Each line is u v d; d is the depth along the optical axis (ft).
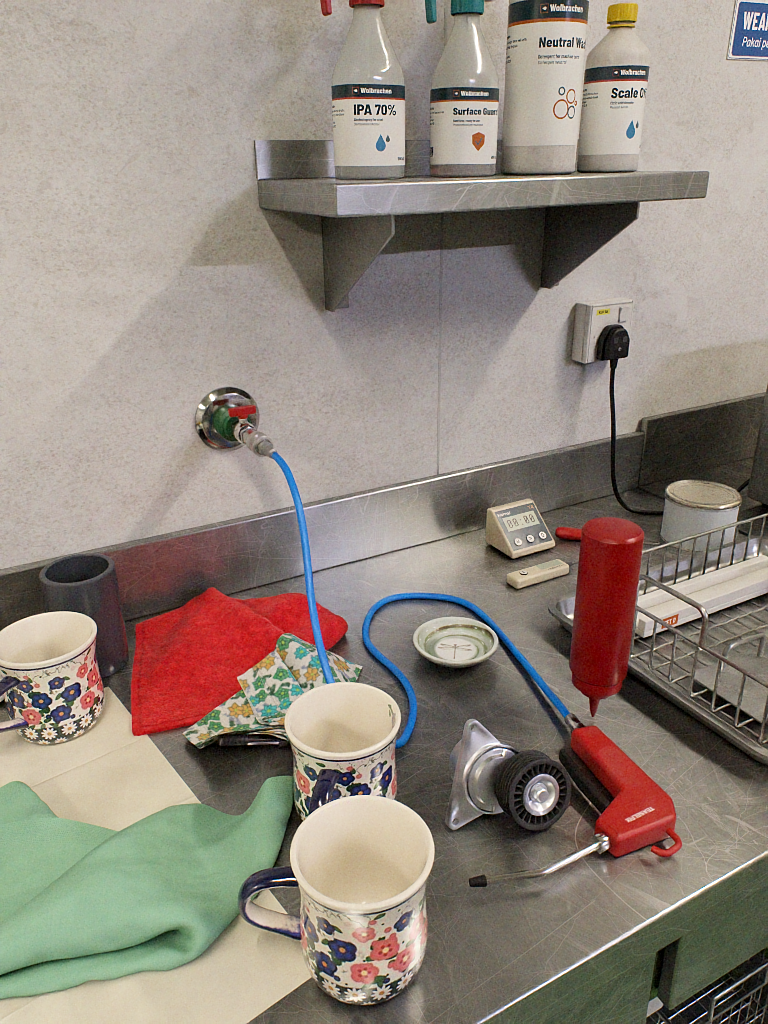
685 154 3.965
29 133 2.613
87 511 3.118
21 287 2.748
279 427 3.394
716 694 2.744
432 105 2.917
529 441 4.111
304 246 3.180
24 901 2.040
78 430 2.998
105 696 2.825
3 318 2.754
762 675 2.832
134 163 2.787
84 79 2.636
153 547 3.228
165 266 2.950
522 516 3.838
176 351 3.074
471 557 3.775
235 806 2.340
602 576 2.395
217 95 2.843
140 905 1.882
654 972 2.409
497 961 1.888
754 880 2.184
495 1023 1.789
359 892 1.999
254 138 2.951
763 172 4.263
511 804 2.179
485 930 1.961
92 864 1.978
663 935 2.037
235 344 3.178
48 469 2.994
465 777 2.224
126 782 2.435
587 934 1.951
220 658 2.949
